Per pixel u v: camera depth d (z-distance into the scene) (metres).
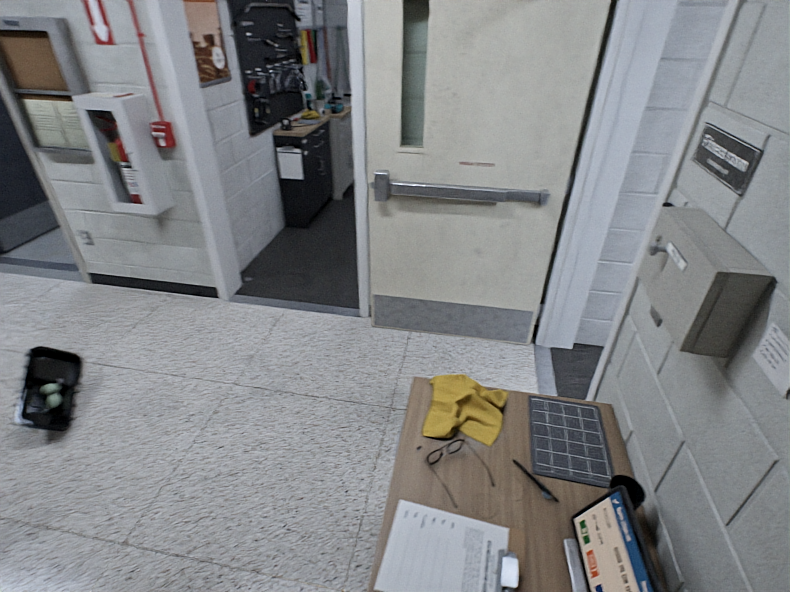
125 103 2.402
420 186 2.330
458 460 1.239
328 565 1.712
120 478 2.017
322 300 3.257
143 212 2.740
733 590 0.771
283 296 3.296
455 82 2.094
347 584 1.657
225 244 3.120
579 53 1.944
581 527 1.038
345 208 4.754
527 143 2.182
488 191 2.280
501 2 1.896
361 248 2.792
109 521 1.850
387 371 2.627
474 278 2.645
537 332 2.829
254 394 2.460
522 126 2.145
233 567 1.703
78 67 2.490
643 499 1.043
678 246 0.917
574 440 1.297
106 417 2.314
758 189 0.825
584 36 1.908
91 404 2.388
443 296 2.754
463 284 2.681
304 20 4.257
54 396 2.322
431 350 2.793
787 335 0.711
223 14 2.969
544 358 2.735
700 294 0.812
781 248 0.747
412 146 2.331
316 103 4.476
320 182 4.432
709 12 1.858
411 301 2.817
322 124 4.306
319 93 4.454
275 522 1.852
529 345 2.846
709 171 0.994
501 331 2.816
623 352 1.389
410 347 2.816
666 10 1.829
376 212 2.528
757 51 0.877
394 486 1.169
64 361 2.468
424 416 1.371
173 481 2.007
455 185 2.347
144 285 3.329
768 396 0.737
